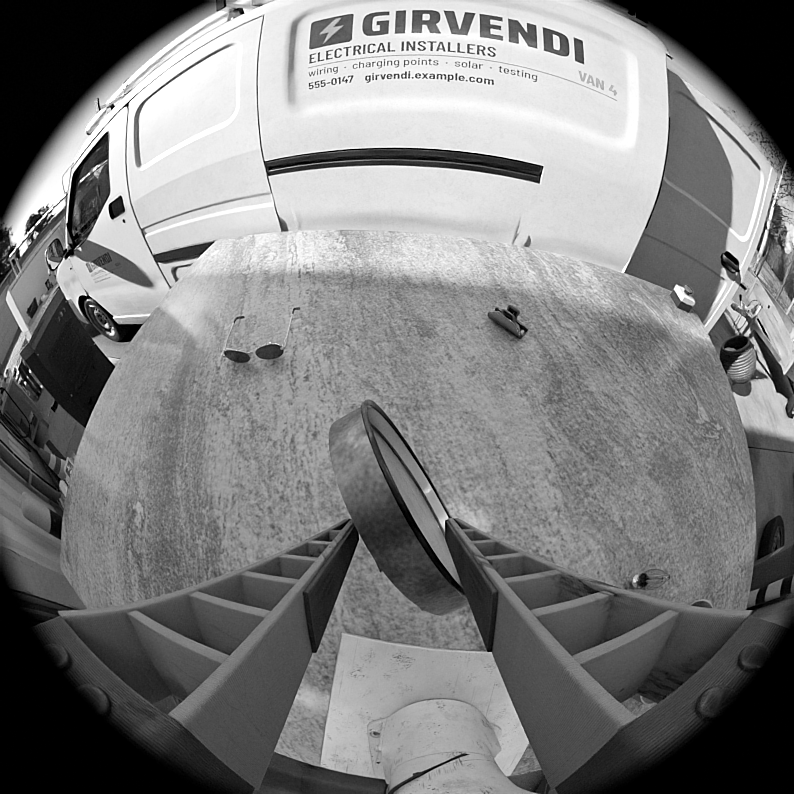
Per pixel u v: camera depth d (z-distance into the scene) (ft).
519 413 1.636
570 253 2.704
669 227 2.386
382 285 2.248
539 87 1.348
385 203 2.628
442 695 0.844
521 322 2.035
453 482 1.430
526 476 1.438
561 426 1.588
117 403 1.663
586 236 2.459
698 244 2.326
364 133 1.992
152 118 1.274
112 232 2.696
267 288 2.282
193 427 1.574
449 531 0.305
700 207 1.866
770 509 2.914
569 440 1.540
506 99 1.549
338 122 1.902
